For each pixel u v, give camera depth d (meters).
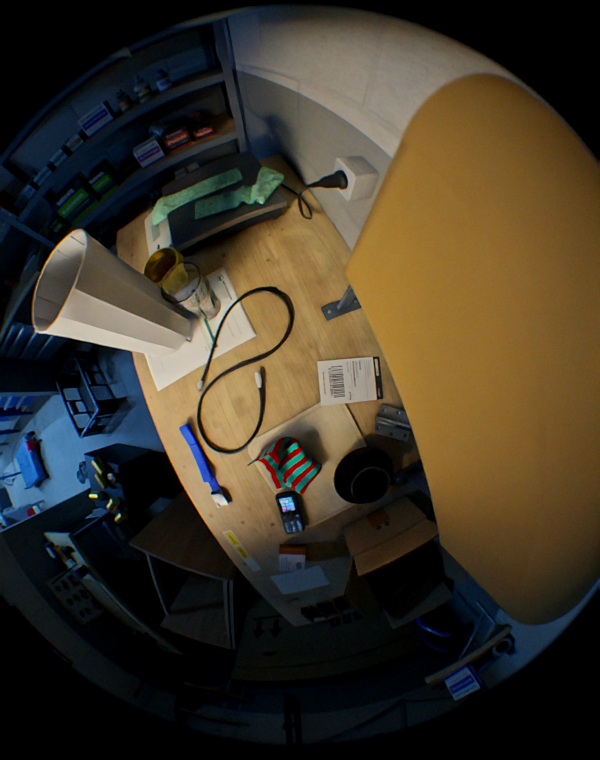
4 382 0.650
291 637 0.799
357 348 0.496
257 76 0.227
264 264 0.502
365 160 0.254
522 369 0.066
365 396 0.489
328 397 0.487
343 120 0.213
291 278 0.501
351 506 0.479
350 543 0.403
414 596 0.327
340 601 0.465
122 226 0.939
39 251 0.507
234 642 0.527
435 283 0.106
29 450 1.146
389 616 0.303
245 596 0.907
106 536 1.048
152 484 1.285
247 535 0.478
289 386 0.492
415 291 0.127
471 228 0.063
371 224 0.133
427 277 0.110
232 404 0.490
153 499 1.256
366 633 0.685
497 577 0.083
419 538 0.299
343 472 0.470
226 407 0.489
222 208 0.422
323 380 0.489
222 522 0.478
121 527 1.079
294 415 0.490
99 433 1.351
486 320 0.080
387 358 0.216
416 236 0.100
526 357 0.062
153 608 0.977
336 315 0.494
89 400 1.367
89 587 0.524
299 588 0.470
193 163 0.849
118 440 1.365
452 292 0.096
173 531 0.726
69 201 0.432
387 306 0.172
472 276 0.077
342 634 0.736
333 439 0.485
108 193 0.575
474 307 0.084
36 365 1.073
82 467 1.315
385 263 0.144
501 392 0.084
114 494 0.964
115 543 1.089
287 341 0.496
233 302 0.498
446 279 0.095
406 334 0.162
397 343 0.183
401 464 0.487
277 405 0.490
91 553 0.877
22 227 0.271
